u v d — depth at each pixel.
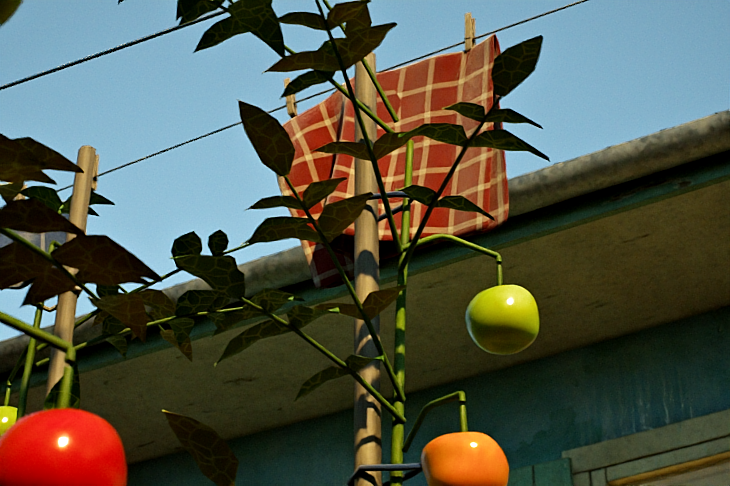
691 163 3.631
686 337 4.106
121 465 0.670
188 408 4.582
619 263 3.914
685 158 3.569
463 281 3.986
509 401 4.299
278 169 1.140
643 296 4.048
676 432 3.930
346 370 1.175
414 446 4.383
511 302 1.268
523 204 3.735
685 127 3.545
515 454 4.193
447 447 1.078
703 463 3.883
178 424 0.959
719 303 4.079
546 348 4.277
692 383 4.019
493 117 1.175
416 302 4.072
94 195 1.824
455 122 2.031
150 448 4.814
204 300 1.623
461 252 3.856
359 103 1.383
